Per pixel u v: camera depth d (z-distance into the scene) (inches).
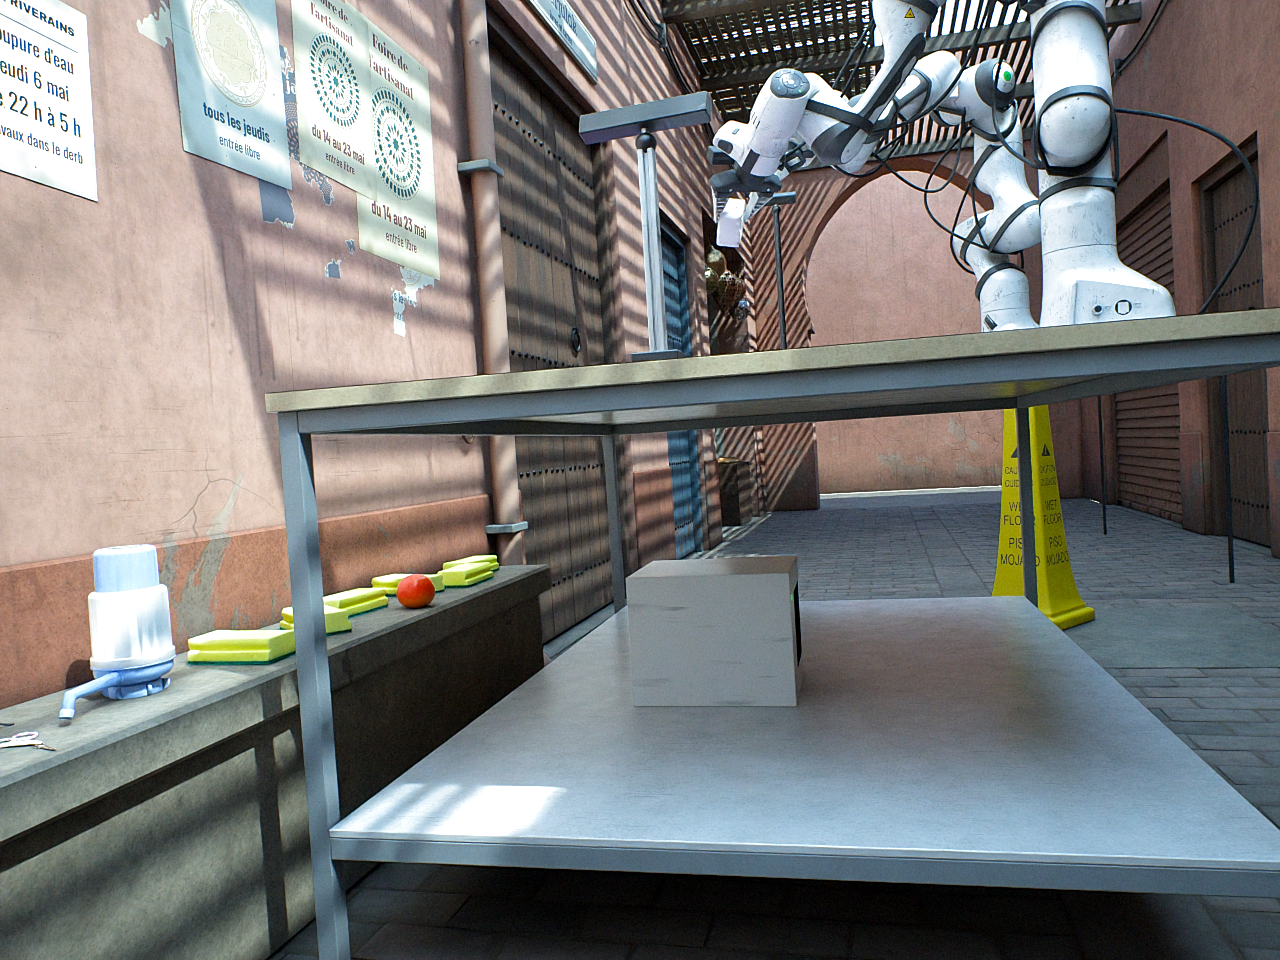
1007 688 69.70
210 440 67.09
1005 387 77.15
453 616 77.06
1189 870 41.24
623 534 178.36
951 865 43.49
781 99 62.79
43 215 54.51
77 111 57.17
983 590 164.06
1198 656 109.81
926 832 45.54
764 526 314.46
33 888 39.95
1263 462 192.30
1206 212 213.38
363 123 89.76
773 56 267.82
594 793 53.55
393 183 94.90
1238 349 39.83
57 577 53.60
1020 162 85.58
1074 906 54.88
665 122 45.54
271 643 57.06
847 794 51.02
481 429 74.75
